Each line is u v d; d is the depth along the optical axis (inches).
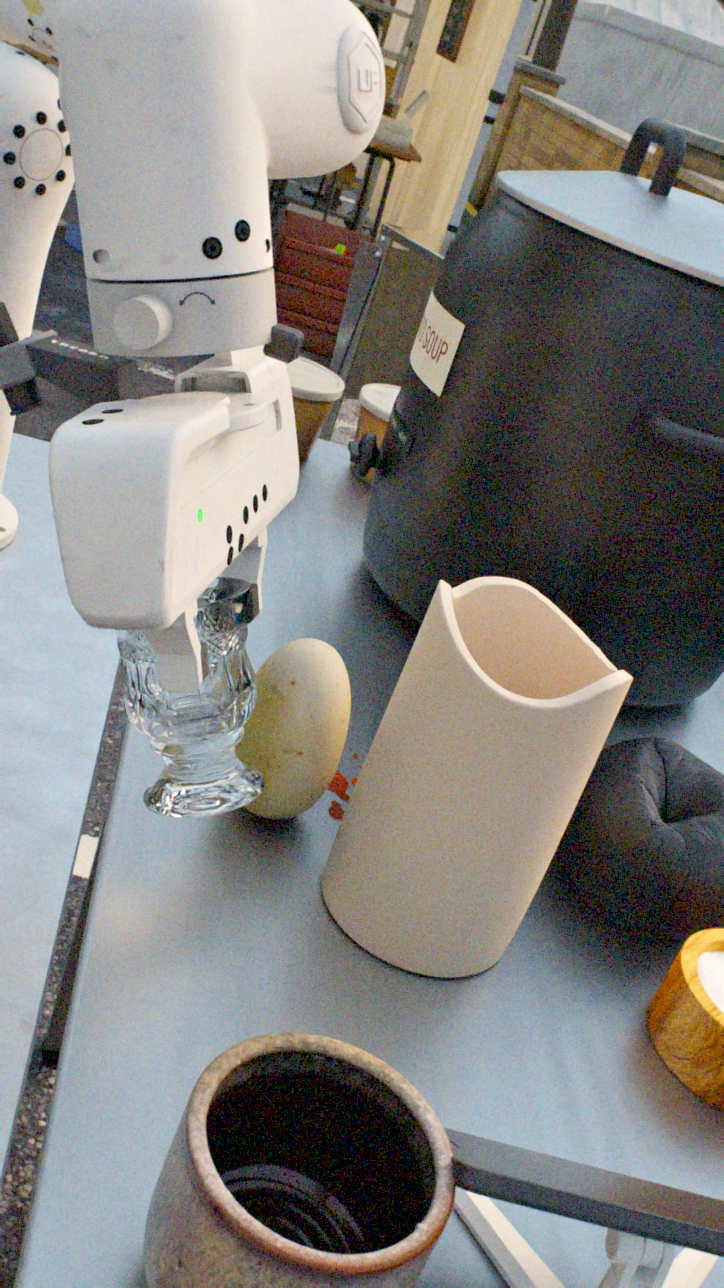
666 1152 21.13
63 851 24.26
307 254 182.54
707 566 31.72
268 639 32.61
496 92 167.21
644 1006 24.32
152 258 18.18
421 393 33.66
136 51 17.10
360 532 41.04
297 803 24.82
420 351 34.11
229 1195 14.14
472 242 32.50
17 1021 20.34
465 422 32.04
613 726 34.46
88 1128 18.00
